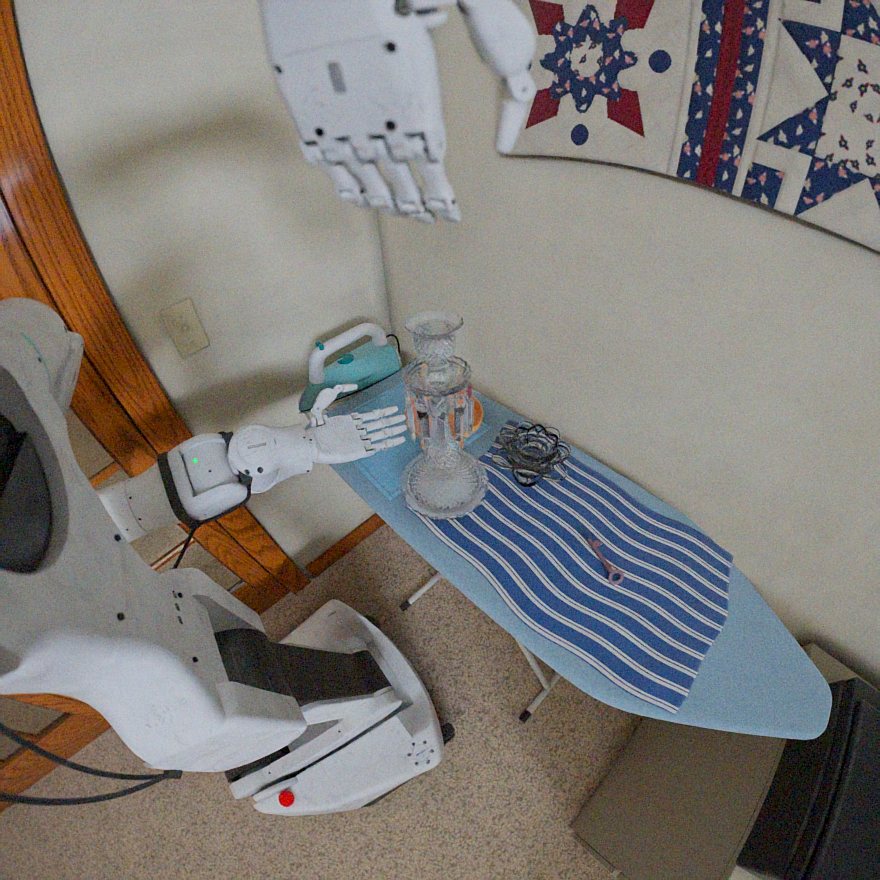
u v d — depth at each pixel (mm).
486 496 564
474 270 654
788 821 192
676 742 621
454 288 723
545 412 737
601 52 254
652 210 362
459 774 823
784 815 206
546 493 563
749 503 466
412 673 816
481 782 802
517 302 627
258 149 478
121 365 488
